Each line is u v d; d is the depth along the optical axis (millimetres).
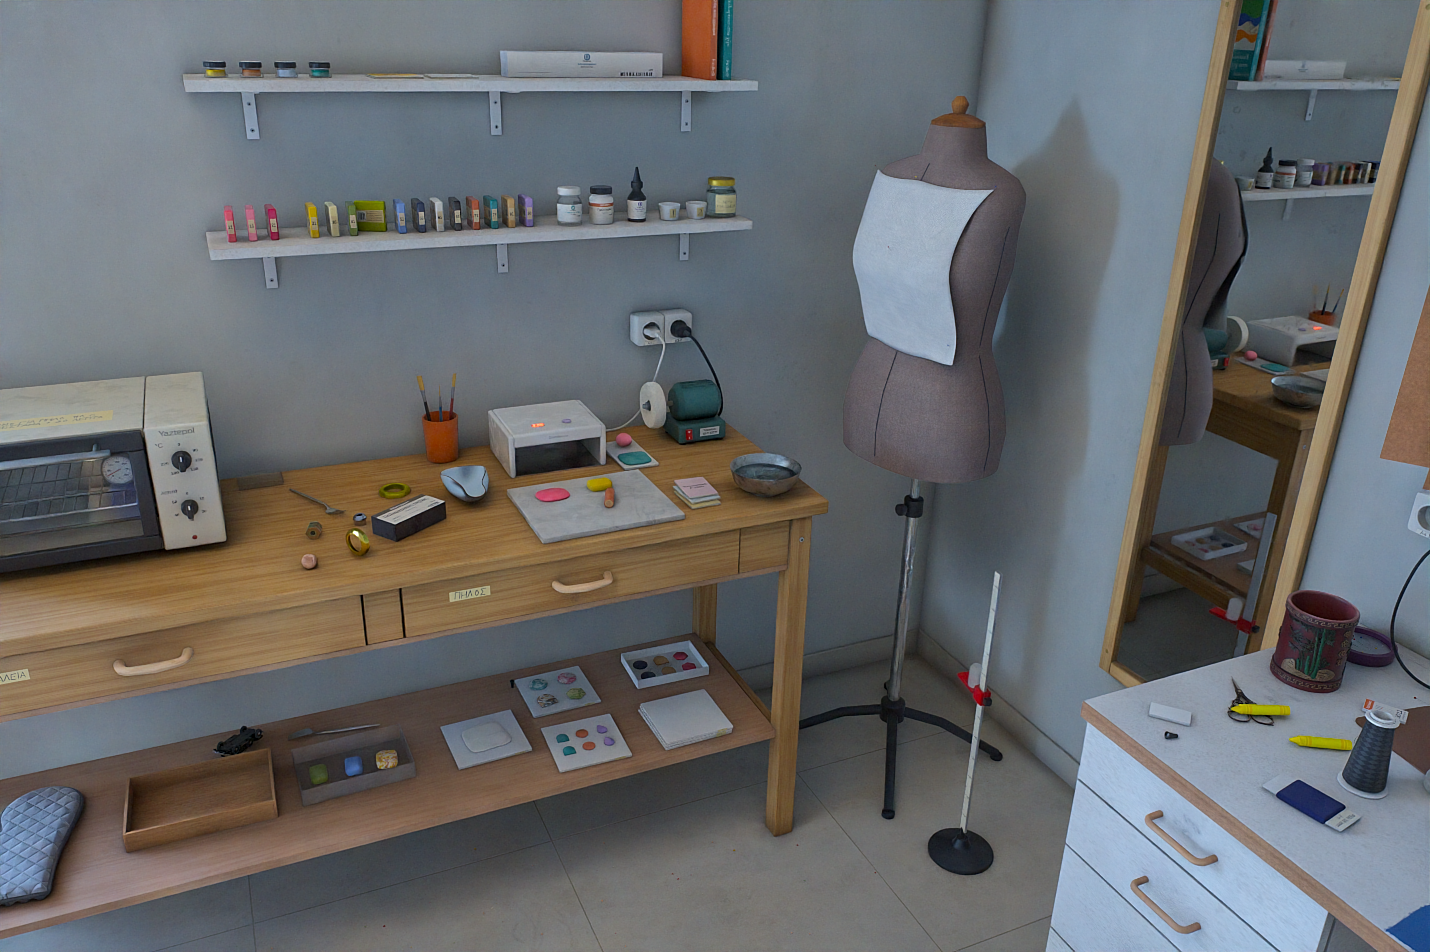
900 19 2445
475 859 2348
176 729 2333
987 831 2474
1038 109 2422
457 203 2072
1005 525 2726
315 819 2053
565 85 2026
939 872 2351
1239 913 1447
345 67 2018
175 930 2148
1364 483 1844
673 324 2425
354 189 2099
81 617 1671
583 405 2351
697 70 2196
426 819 2061
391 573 1826
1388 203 1719
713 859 2368
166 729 2324
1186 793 1485
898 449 2311
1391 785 1484
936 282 2137
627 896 2263
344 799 2106
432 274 2217
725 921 2208
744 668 2927
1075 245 2377
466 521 2016
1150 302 2209
